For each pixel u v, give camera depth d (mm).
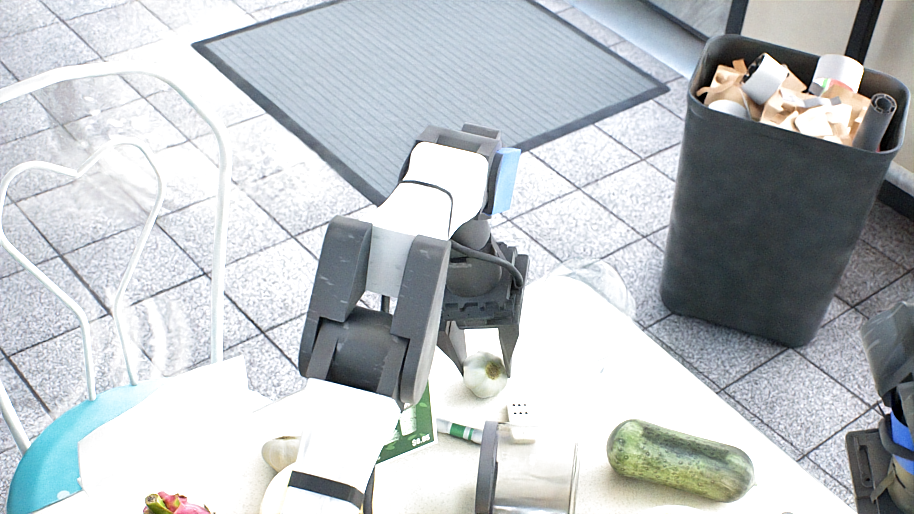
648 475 1236
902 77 2816
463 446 1271
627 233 2788
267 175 2807
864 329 888
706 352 2530
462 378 1342
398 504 1208
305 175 2818
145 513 1056
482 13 3427
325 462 934
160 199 1566
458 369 1321
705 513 1163
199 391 1048
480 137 1160
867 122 2206
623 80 3250
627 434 1234
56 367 2310
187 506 1071
